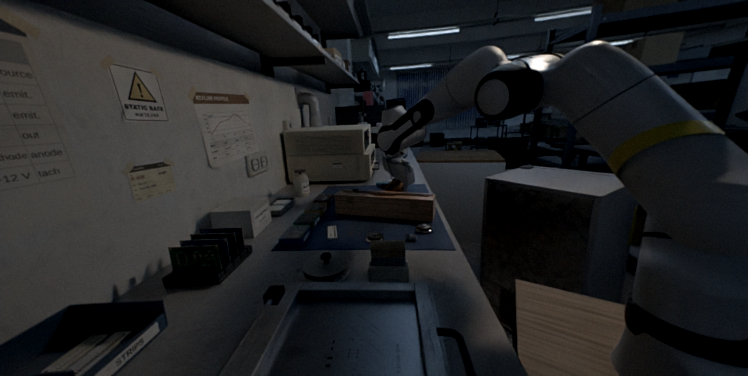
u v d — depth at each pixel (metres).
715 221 0.388
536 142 3.087
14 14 0.476
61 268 0.513
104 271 0.573
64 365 0.442
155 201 0.673
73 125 0.531
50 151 0.499
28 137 0.477
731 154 0.416
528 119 9.779
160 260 0.686
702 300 0.467
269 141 1.235
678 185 0.419
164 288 0.610
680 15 2.503
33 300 0.483
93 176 0.556
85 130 0.547
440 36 6.130
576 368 0.578
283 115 1.400
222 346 0.449
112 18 0.698
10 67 0.466
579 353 0.610
